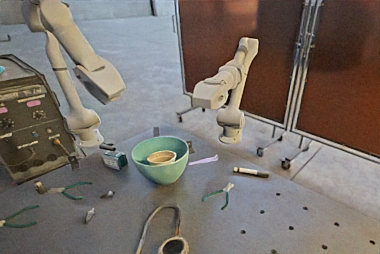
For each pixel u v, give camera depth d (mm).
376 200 2043
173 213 729
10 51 5570
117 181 836
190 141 999
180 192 804
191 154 987
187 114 3248
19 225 662
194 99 711
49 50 821
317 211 760
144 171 742
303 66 1982
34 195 766
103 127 2867
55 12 614
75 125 934
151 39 7452
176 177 801
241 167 930
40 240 636
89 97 3581
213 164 938
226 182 855
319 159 2507
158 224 694
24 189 786
